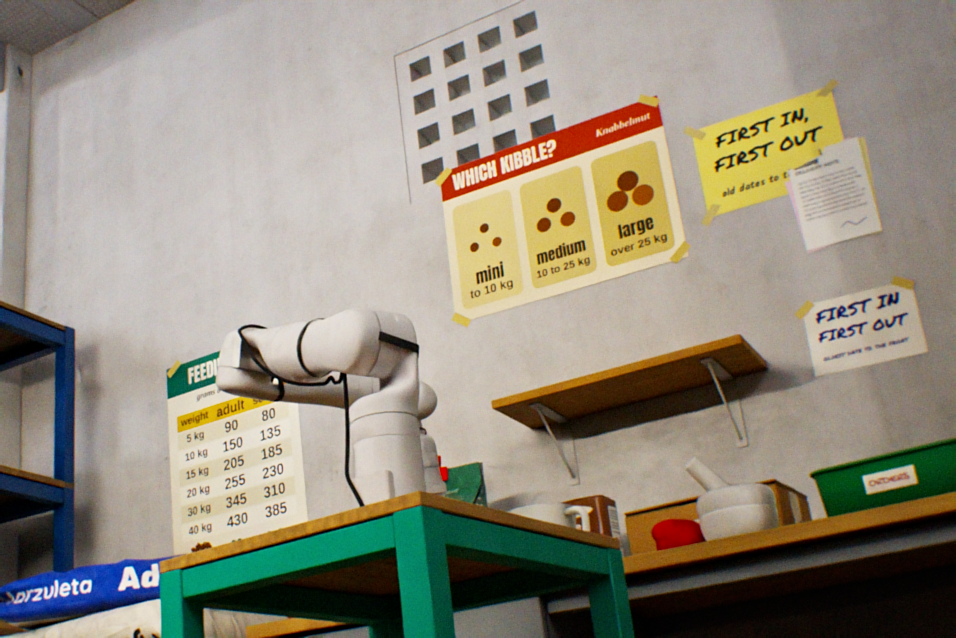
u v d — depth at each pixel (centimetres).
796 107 245.8
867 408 221.3
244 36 345.0
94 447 331.0
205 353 318.0
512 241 275.0
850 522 160.7
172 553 304.6
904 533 159.3
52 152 379.2
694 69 261.7
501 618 186.5
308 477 287.9
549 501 251.7
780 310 235.9
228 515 297.9
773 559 168.0
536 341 264.4
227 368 195.3
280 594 157.3
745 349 221.9
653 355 248.2
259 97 334.3
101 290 347.7
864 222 231.1
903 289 223.6
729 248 245.6
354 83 316.1
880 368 222.1
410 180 297.1
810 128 242.7
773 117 248.0
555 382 258.9
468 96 294.7
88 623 231.9
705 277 246.7
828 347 228.4
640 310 252.7
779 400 231.0
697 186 253.5
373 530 126.9
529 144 279.9
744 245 244.0
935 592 205.8
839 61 243.6
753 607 215.4
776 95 249.3
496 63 293.5
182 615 142.6
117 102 368.3
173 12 365.9
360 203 303.3
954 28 221.7
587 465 249.3
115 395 332.2
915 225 225.8
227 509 298.6
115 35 378.5
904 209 227.8
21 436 349.1
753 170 247.0
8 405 347.8
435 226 288.4
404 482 151.0
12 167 377.0
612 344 254.1
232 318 316.2
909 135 231.3
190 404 315.5
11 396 349.8
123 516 317.6
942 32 233.2
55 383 323.6
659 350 247.8
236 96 339.6
